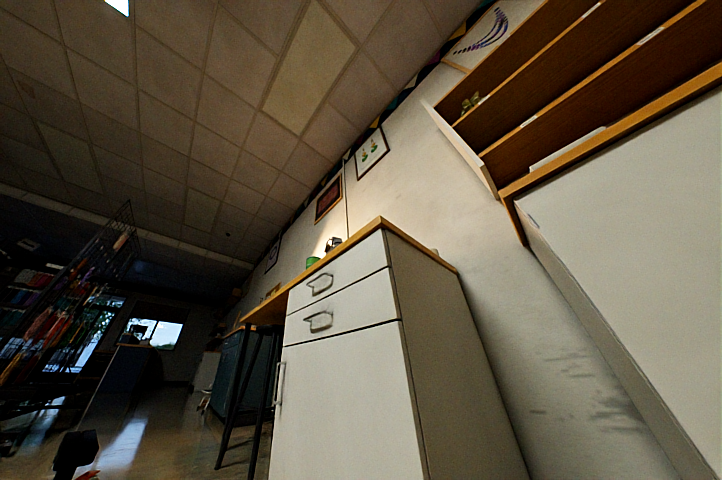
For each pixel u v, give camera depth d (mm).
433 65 1650
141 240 3593
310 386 524
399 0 1400
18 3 1162
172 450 1002
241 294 5085
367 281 500
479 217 874
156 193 2896
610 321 275
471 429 378
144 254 4031
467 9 1440
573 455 426
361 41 1619
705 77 252
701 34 382
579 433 433
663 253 253
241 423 1534
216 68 1699
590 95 513
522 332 610
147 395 3027
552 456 452
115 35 1410
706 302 210
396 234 576
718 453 170
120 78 1658
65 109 1802
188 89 1815
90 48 1449
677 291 232
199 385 4022
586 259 323
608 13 526
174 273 5303
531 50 805
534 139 635
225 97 1914
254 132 2258
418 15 1475
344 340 486
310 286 710
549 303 580
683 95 267
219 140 2297
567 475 420
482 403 468
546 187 411
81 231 3243
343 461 354
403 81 1894
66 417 1453
